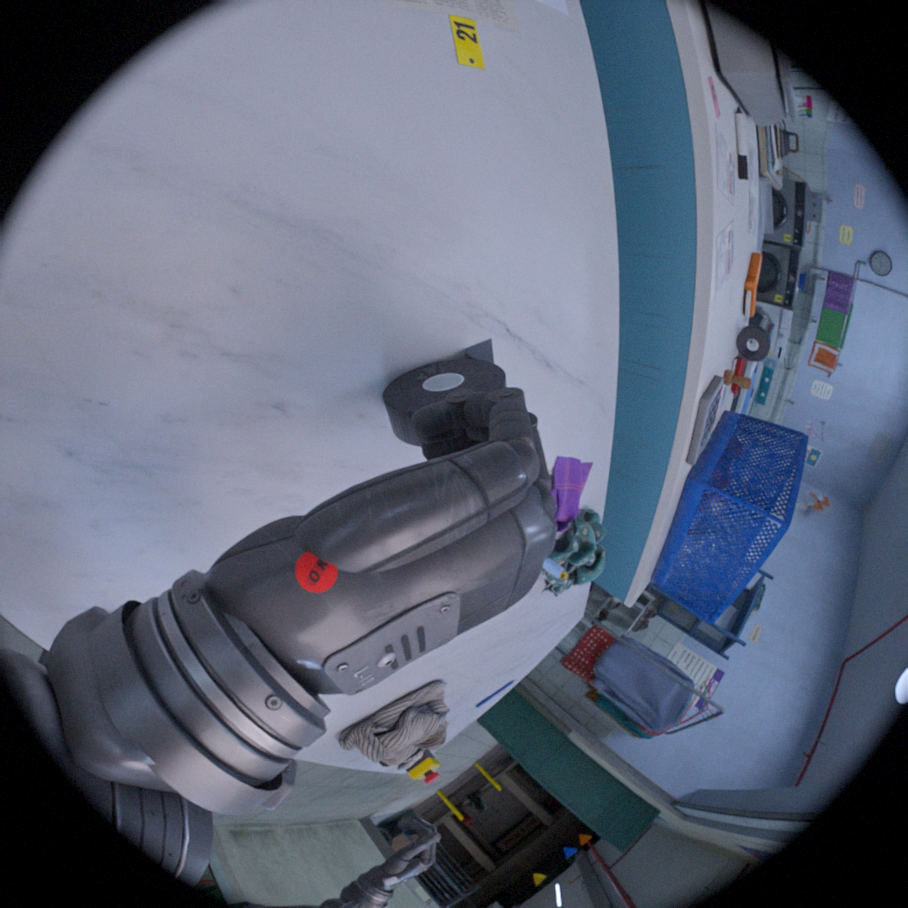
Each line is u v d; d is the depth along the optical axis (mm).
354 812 2739
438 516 80
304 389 207
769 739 1492
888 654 1002
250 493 207
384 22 113
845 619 1879
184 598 58
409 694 463
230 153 117
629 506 721
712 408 499
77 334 103
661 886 1187
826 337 2229
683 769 1631
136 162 86
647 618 2683
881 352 1848
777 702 1699
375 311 217
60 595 122
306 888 1268
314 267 179
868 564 1963
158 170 97
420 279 228
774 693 1773
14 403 84
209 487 186
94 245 92
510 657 680
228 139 112
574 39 189
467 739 3699
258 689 53
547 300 319
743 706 1825
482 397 129
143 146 84
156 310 130
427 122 173
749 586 2661
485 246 249
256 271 159
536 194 256
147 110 74
